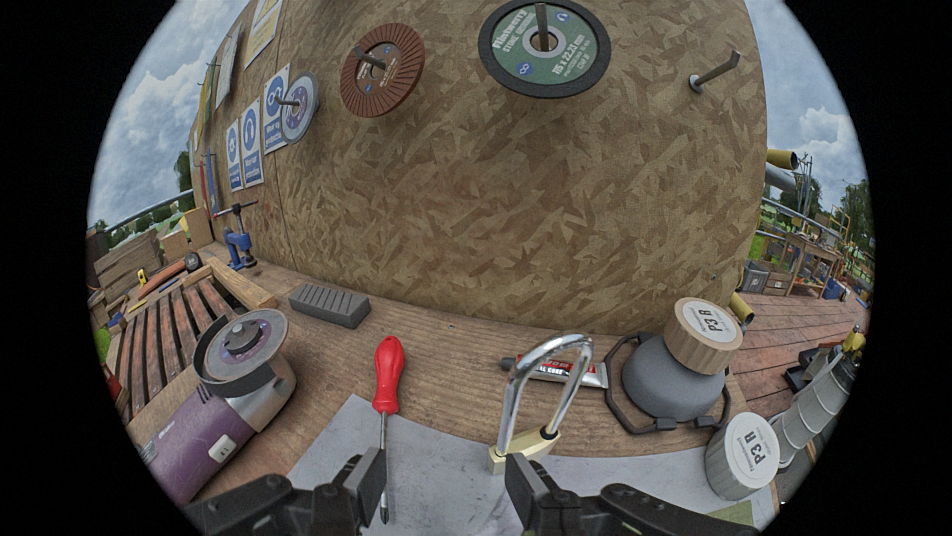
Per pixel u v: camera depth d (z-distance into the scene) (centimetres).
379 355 20.8
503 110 21.0
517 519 8.8
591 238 23.6
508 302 29.6
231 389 8.5
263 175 36.0
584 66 13.6
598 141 19.5
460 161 24.4
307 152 30.0
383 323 30.0
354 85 19.1
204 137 45.5
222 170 44.5
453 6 16.6
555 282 26.7
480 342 27.3
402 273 32.9
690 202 18.3
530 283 27.7
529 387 20.9
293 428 13.3
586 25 12.0
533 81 15.3
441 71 20.7
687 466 8.7
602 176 20.8
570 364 21.3
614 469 11.2
